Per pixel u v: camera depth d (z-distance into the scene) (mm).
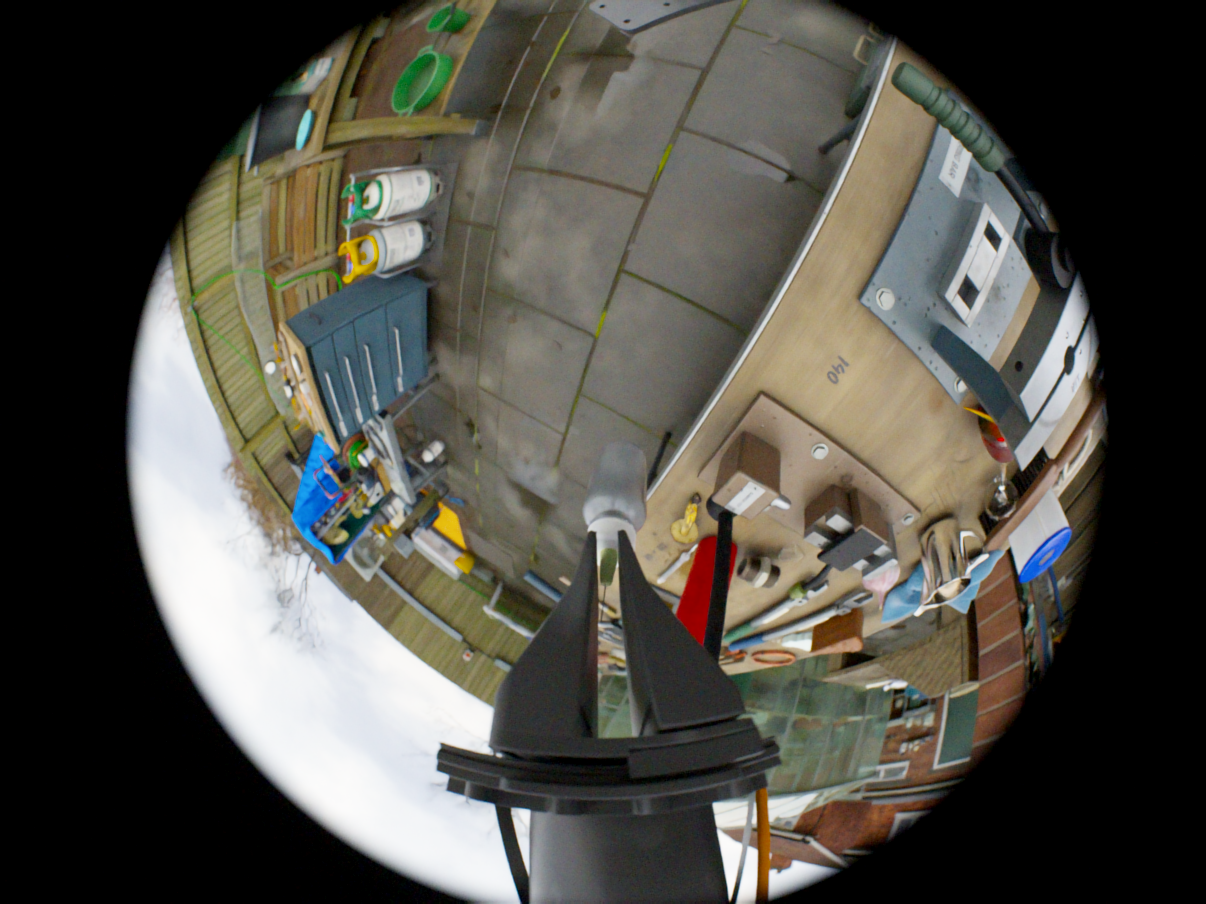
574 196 925
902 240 123
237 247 659
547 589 657
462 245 1201
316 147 234
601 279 1108
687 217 855
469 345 1568
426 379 1911
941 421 184
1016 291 65
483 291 1326
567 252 1082
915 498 237
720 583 222
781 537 350
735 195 746
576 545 2383
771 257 831
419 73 372
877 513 243
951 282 107
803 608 427
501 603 4111
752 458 252
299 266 1210
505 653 3604
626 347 1248
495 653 3550
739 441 271
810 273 184
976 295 96
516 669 61
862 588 338
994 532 150
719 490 257
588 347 1314
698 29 286
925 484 223
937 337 144
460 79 564
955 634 292
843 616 386
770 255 828
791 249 784
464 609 3835
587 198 918
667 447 1472
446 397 1928
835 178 135
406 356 1425
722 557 239
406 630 3231
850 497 259
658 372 1262
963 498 199
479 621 3795
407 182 803
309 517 2308
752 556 391
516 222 1058
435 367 1795
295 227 945
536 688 56
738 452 258
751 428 274
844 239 154
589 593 88
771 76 370
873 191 116
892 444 224
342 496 2892
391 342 1263
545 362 1447
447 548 3924
